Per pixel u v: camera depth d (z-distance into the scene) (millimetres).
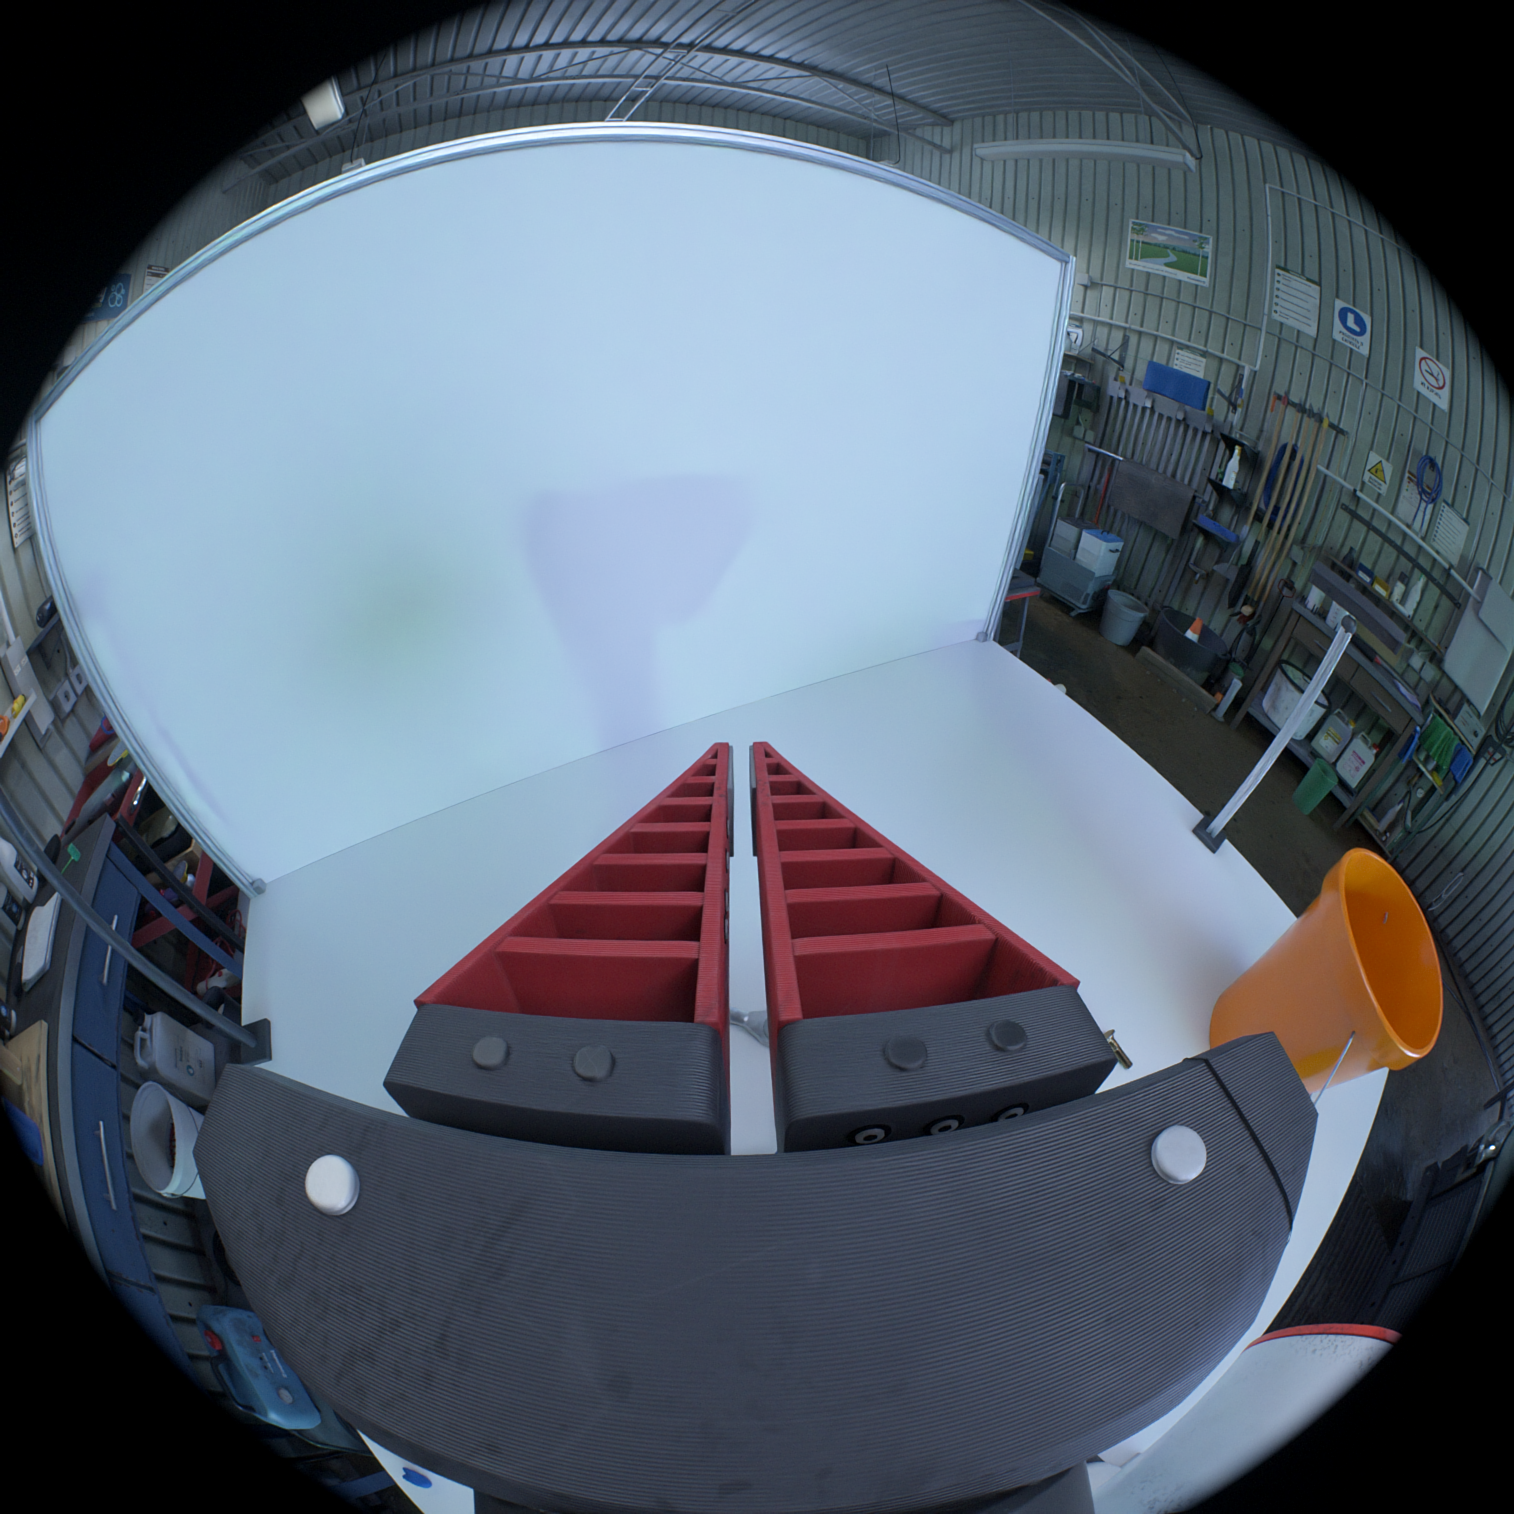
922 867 81
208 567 283
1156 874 635
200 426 182
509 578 524
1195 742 2041
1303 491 1437
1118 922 582
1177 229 1014
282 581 358
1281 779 1893
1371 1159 539
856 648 901
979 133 1350
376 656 485
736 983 531
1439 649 894
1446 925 1025
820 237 374
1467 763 787
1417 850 1274
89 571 145
